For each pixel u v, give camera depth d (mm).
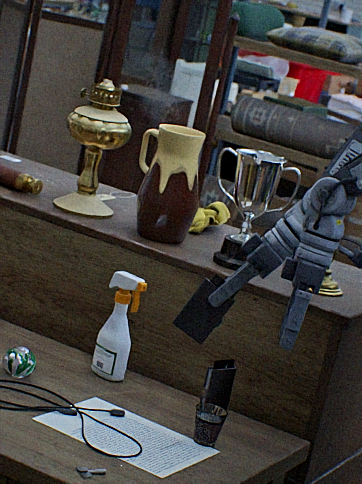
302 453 2781
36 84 6919
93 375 2920
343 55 5783
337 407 2888
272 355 2855
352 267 3180
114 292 3028
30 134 6978
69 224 3064
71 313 3089
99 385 2870
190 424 2762
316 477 2901
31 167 3514
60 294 3098
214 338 2918
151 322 2989
